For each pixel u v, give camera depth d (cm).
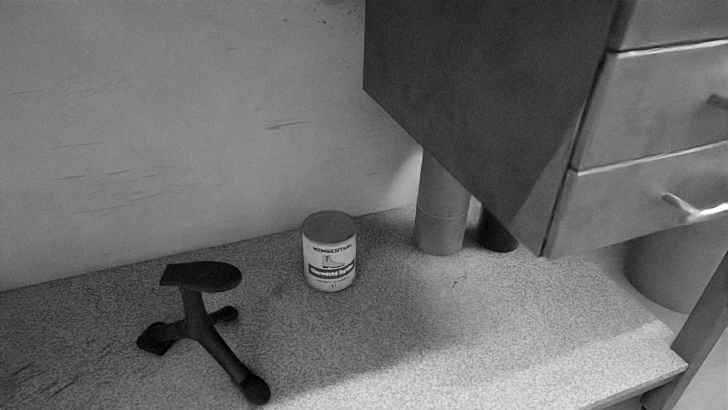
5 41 73.9
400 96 76.5
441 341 86.2
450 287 97.3
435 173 94.4
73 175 88.2
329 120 101.6
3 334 84.8
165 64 83.9
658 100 43.6
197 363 81.0
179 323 78.6
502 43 51.4
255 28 86.2
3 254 91.3
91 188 90.7
